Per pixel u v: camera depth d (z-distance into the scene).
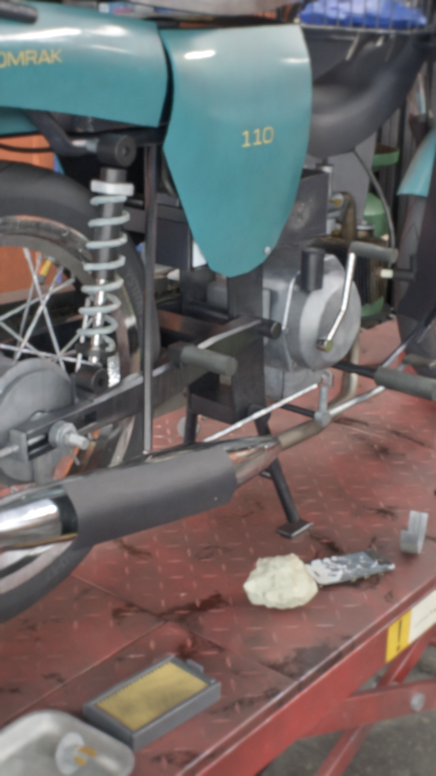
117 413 1.339
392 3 1.583
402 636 1.578
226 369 1.365
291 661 1.413
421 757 2.326
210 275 1.675
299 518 1.728
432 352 2.141
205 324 1.552
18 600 1.408
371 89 1.716
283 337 1.667
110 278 1.254
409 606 1.580
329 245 1.869
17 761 1.223
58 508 1.152
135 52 1.237
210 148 1.356
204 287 1.671
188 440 1.793
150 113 1.286
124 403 1.345
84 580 1.586
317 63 1.963
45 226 1.297
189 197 1.370
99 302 1.264
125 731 1.242
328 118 1.622
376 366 2.440
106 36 1.203
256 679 1.377
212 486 1.343
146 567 1.621
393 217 5.098
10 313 1.363
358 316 1.731
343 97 1.681
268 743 1.352
